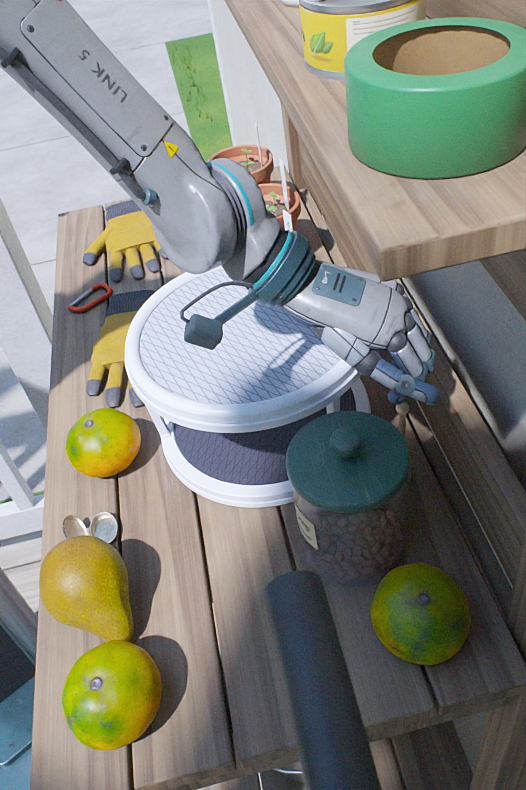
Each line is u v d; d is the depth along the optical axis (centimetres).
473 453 63.6
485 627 59.5
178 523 71.3
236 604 64.0
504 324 65.3
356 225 35.7
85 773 55.1
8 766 126.0
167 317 72.7
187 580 66.4
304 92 46.2
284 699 57.3
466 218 33.0
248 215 52.8
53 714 58.8
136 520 72.2
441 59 40.0
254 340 68.2
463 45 39.0
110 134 47.5
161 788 54.8
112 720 52.7
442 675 57.0
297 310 56.0
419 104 33.4
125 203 118.5
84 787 54.4
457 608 55.3
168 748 55.7
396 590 56.3
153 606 64.9
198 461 74.5
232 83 263.7
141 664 55.4
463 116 33.5
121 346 90.5
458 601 55.8
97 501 74.7
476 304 70.8
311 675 25.1
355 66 35.9
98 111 46.6
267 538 68.6
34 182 322.2
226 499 71.4
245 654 60.4
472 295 71.4
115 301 98.4
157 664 60.8
